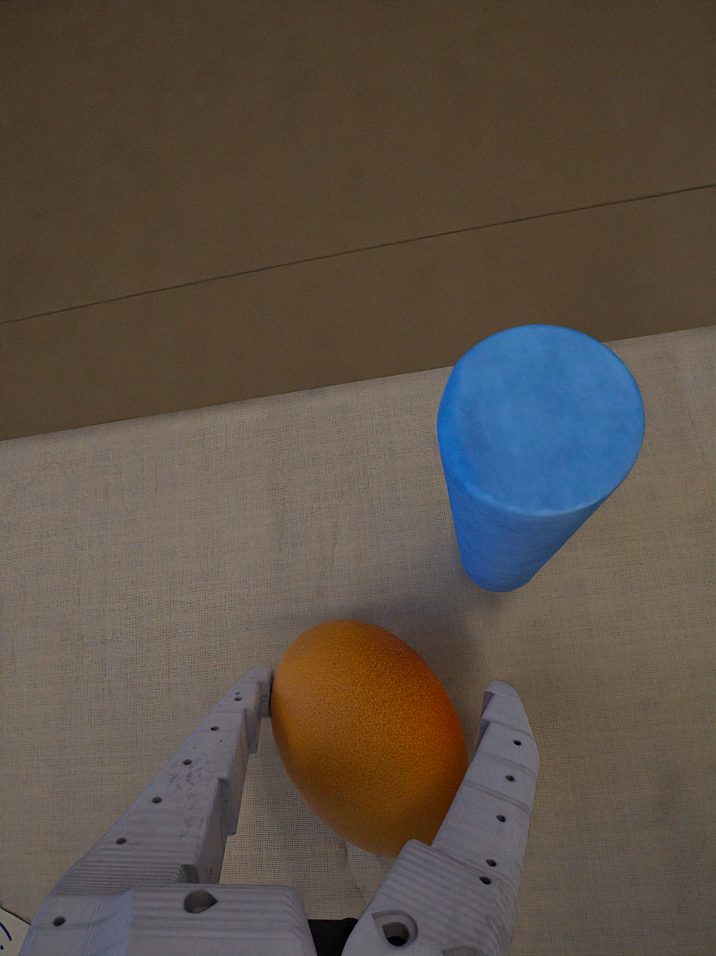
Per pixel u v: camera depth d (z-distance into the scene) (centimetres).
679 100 20.5
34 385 22.4
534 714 16.3
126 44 26.3
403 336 20.1
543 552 10.3
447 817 11.0
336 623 14.8
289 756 13.6
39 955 8.2
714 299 18.4
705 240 19.0
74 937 8.4
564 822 15.5
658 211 19.5
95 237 23.7
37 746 18.6
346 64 23.6
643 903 14.7
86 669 19.0
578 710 16.1
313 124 23.1
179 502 19.9
